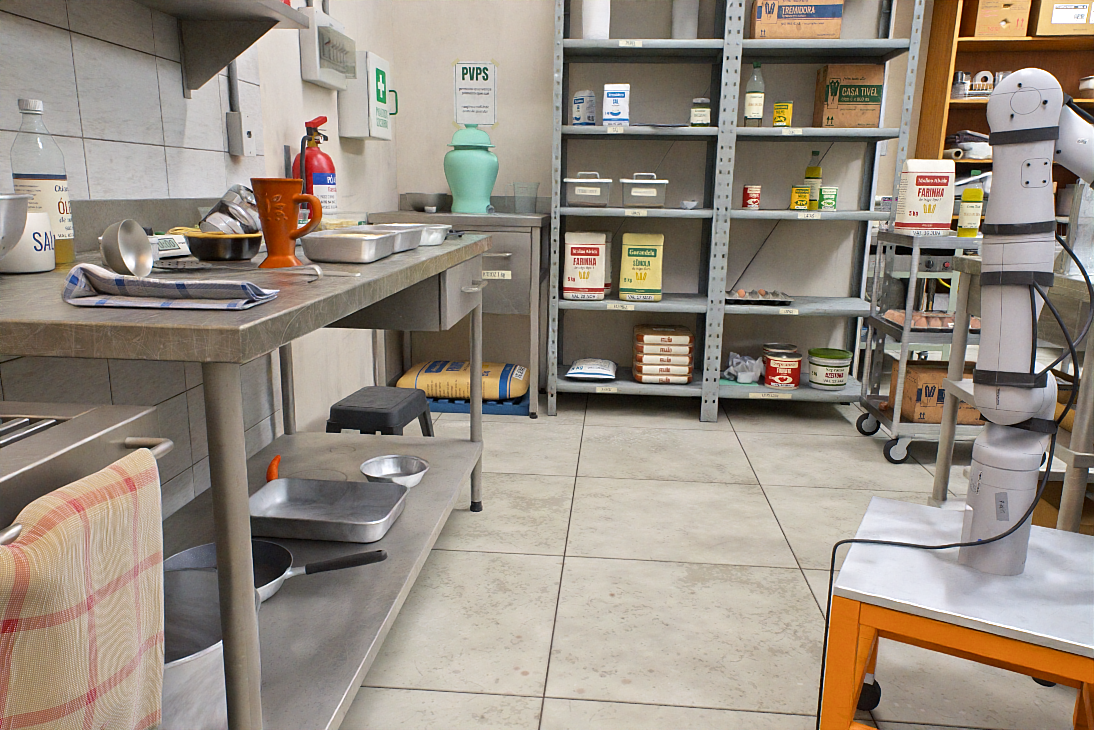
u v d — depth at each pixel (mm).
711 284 3558
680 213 3506
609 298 3765
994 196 1202
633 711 1647
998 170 1191
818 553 2379
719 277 3549
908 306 3018
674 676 1767
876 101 3560
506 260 3532
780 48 3531
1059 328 1762
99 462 744
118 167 1781
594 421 3675
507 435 3445
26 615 569
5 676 570
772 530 2533
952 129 6064
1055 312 1167
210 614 1395
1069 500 1684
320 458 2402
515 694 1695
